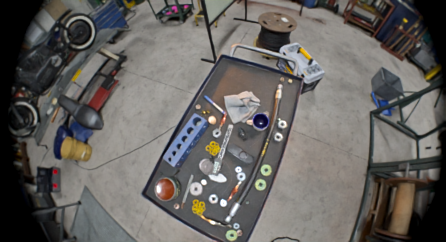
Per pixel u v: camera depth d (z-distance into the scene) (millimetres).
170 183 483
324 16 2293
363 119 1365
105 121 1685
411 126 1205
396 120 1287
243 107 617
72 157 1204
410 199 498
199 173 524
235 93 653
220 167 515
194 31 2264
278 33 1501
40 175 1101
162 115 1624
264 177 498
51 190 1179
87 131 1568
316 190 1149
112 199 1247
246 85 666
